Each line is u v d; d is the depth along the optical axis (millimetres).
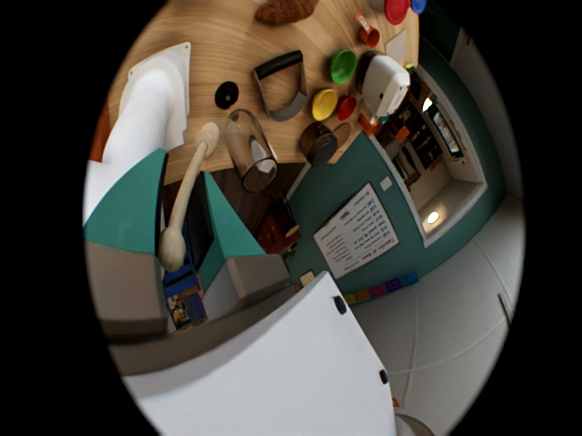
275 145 429
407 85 226
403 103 2565
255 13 81
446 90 565
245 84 201
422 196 3248
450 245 1062
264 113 298
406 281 1555
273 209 2963
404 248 1632
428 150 2707
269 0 64
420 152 2938
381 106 317
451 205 1706
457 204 1477
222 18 57
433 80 655
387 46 217
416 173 3227
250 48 139
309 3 75
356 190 1998
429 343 622
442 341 490
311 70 256
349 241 2273
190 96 131
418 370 509
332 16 127
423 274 1439
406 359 726
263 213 3019
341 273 2537
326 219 2516
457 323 435
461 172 1528
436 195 2789
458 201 1478
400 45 206
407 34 147
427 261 1375
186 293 940
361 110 490
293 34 152
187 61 75
